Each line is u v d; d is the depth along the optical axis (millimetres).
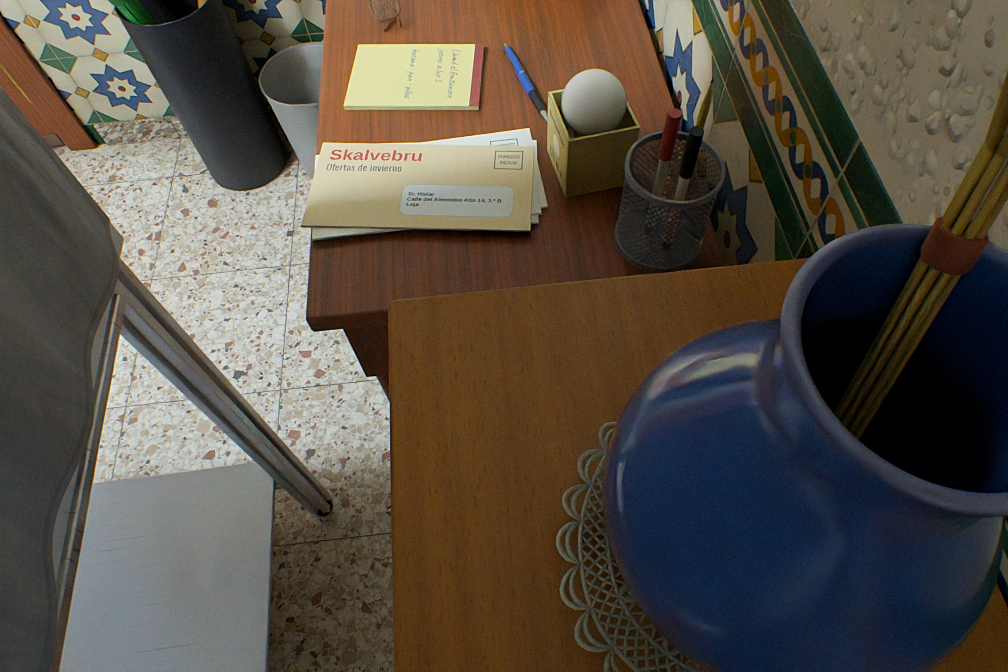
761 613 192
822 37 432
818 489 165
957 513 136
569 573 310
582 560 313
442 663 294
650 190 667
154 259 1616
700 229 629
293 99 1674
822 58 435
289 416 1402
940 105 329
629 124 625
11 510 429
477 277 619
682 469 204
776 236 536
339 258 633
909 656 192
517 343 374
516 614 304
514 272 621
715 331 250
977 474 225
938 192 338
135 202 1709
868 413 195
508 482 335
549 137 670
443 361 370
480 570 314
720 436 193
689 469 202
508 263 626
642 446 226
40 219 483
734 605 196
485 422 351
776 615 189
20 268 465
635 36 788
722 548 193
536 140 705
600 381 362
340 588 1228
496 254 632
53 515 468
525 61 769
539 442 345
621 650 296
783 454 171
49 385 463
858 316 193
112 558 1037
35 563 436
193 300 1553
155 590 1012
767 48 514
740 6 555
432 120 723
